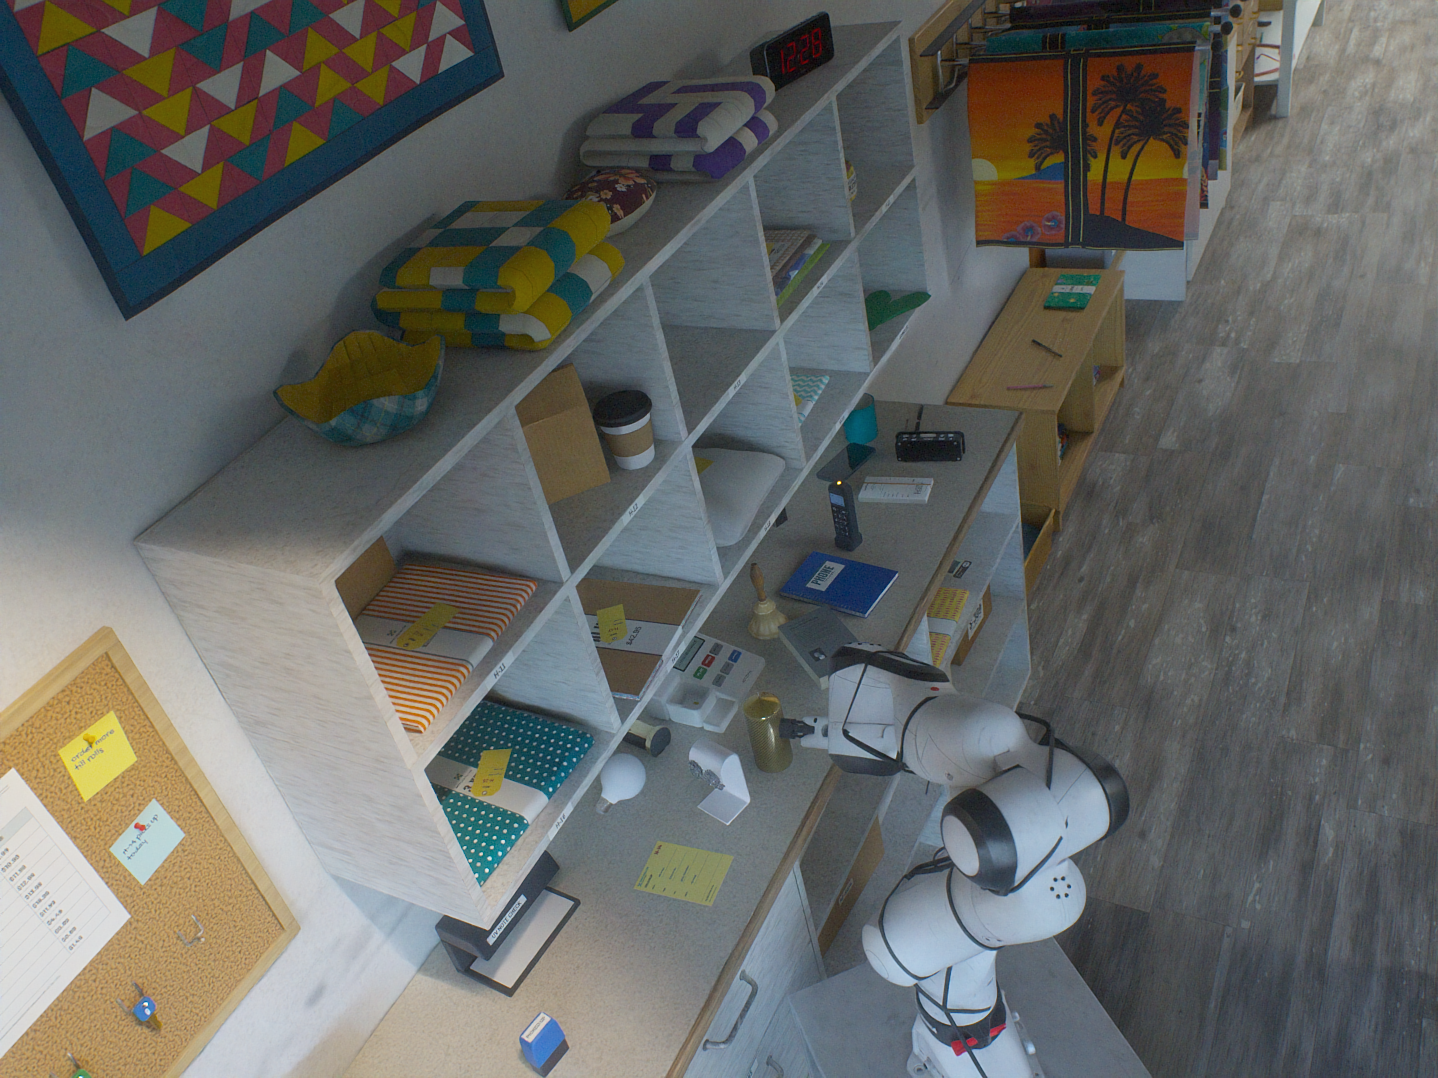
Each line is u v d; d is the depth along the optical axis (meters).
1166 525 3.872
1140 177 3.257
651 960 1.913
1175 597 3.610
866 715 1.722
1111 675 3.421
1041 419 3.733
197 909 1.581
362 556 1.707
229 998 1.641
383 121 1.670
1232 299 4.858
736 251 2.085
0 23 1.212
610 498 1.834
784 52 2.231
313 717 1.498
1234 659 3.372
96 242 1.320
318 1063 1.826
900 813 2.740
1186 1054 2.546
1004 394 3.812
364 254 1.701
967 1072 1.735
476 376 1.592
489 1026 1.881
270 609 1.383
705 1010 1.823
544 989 1.912
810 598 2.503
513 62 1.918
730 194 1.944
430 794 1.503
